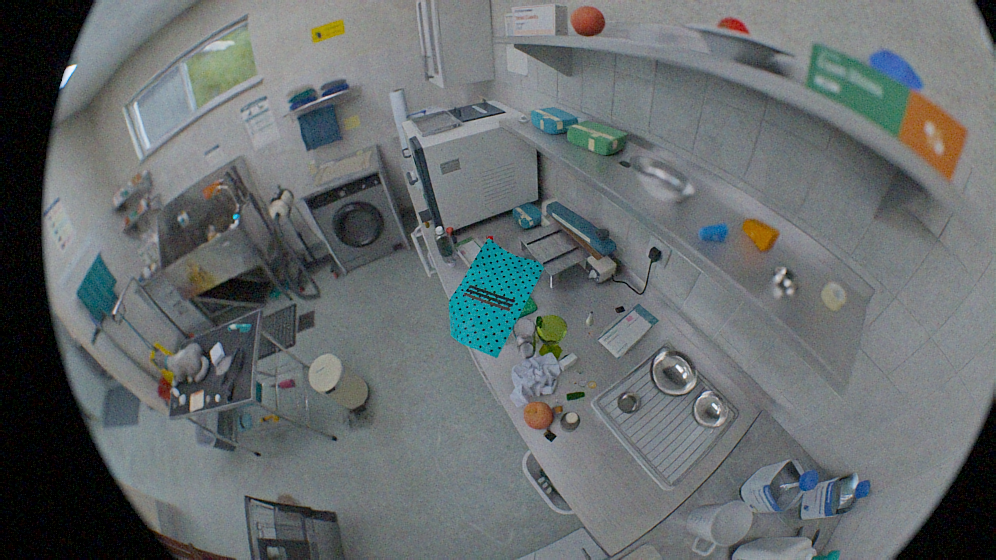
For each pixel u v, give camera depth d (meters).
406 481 0.984
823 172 0.331
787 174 0.407
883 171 0.211
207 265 1.233
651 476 0.467
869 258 0.263
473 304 0.941
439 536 0.747
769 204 0.465
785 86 0.207
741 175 0.510
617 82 0.735
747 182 0.501
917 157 0.082
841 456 0.248
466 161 1.087
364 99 2.032
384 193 2.079
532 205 1.326
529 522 0.852
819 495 0.200
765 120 0.415
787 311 0.303
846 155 0.277
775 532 0.210
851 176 0.277
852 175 0.275
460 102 2.181
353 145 2.192
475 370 1.585
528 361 0.763
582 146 0.740
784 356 0.480
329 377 1.112
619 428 0.558
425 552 0.650
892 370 0.183
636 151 0.729
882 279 0.235
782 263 0.379
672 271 0.808
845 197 0.298
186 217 1.259
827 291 0.292
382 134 2.299
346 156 2.131
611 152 0.702
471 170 1.121
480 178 1.165
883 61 0.109
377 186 2.014
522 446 1.207
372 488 0.904
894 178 0.186
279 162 1.824
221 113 1.244
